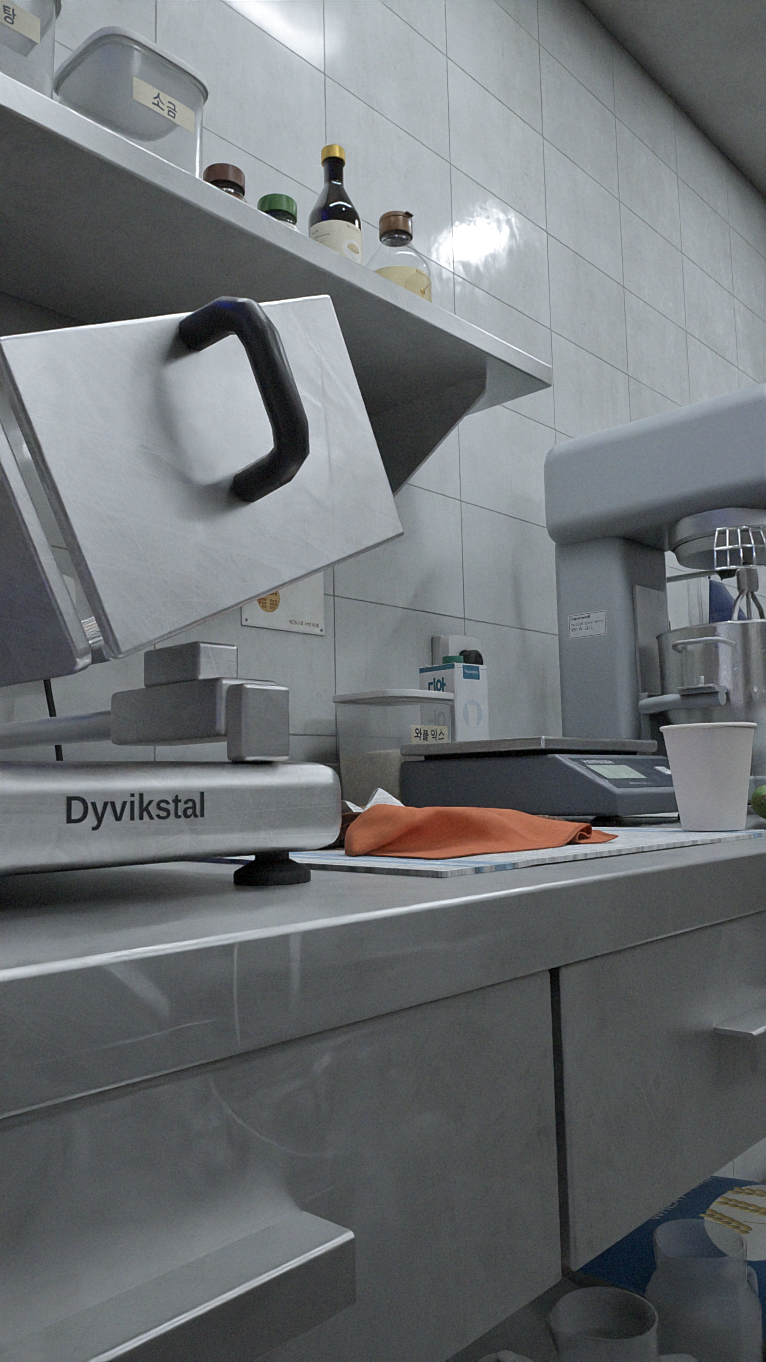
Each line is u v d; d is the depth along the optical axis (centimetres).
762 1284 123.7
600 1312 134.8
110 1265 29.8
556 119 198.4
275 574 45.9
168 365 42.4
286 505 46.8
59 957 29.1
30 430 37.4
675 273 234.0
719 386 247.5
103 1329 28.0
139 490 40.7
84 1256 29.2
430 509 157.6
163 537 41.4
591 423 198.2
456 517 162.4
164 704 50.7
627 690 153.8
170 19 126.8
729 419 140.9
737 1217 136.9
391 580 149.1
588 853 60.7
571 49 205.6
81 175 86.3
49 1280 28.4
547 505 162.2
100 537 39.2
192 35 129.3
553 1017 49.3
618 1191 51.1
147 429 41.3
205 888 48.4
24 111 78.9
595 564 158.0
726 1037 61.8
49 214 92.0
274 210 118.0
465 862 56.3
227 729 47.8
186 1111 32.3
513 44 188.6
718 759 80.6
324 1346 35.7
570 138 202.0
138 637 40.1
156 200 90.2
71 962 28.6
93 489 39.1
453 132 171.3
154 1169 31.2
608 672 155.2
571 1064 48.9
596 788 101.1
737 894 62.0
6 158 83.8
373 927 37.7
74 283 104.6
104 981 29.2
